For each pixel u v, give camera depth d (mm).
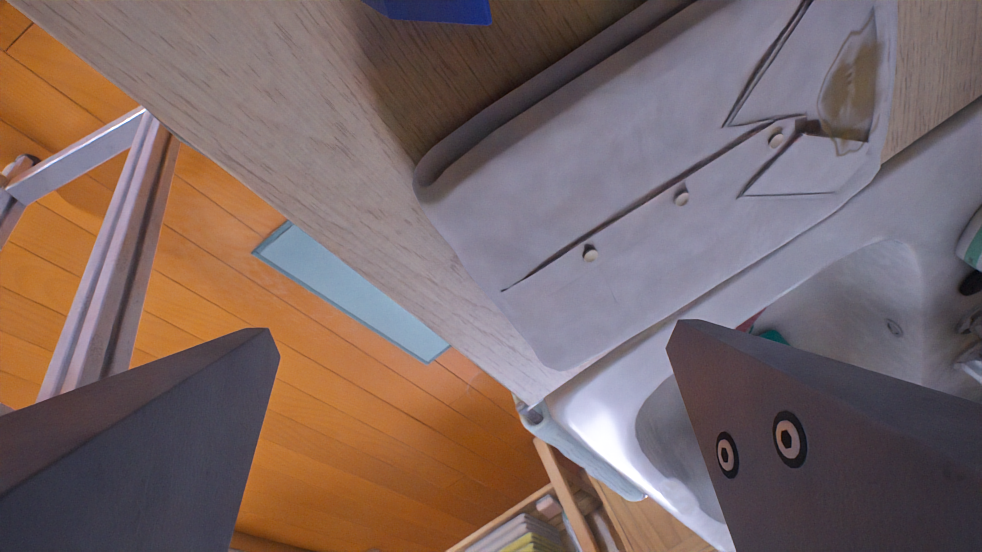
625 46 284
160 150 723
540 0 271
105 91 930
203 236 1146
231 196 1112
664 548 1722
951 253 559
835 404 71
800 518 79
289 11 240
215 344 103
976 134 450
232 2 231
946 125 435
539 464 2199
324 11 244
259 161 276
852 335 843
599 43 281
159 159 724
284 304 1319
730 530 100
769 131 325
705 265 387
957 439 59
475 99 292
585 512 2199
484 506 2269
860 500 67
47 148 955
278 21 241
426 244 342
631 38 282
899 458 61
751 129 321
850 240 487
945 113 421
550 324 374
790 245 463
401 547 2261
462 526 2317
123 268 528
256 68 250
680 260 376
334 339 1439
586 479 2304
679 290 395
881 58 314
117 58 230
